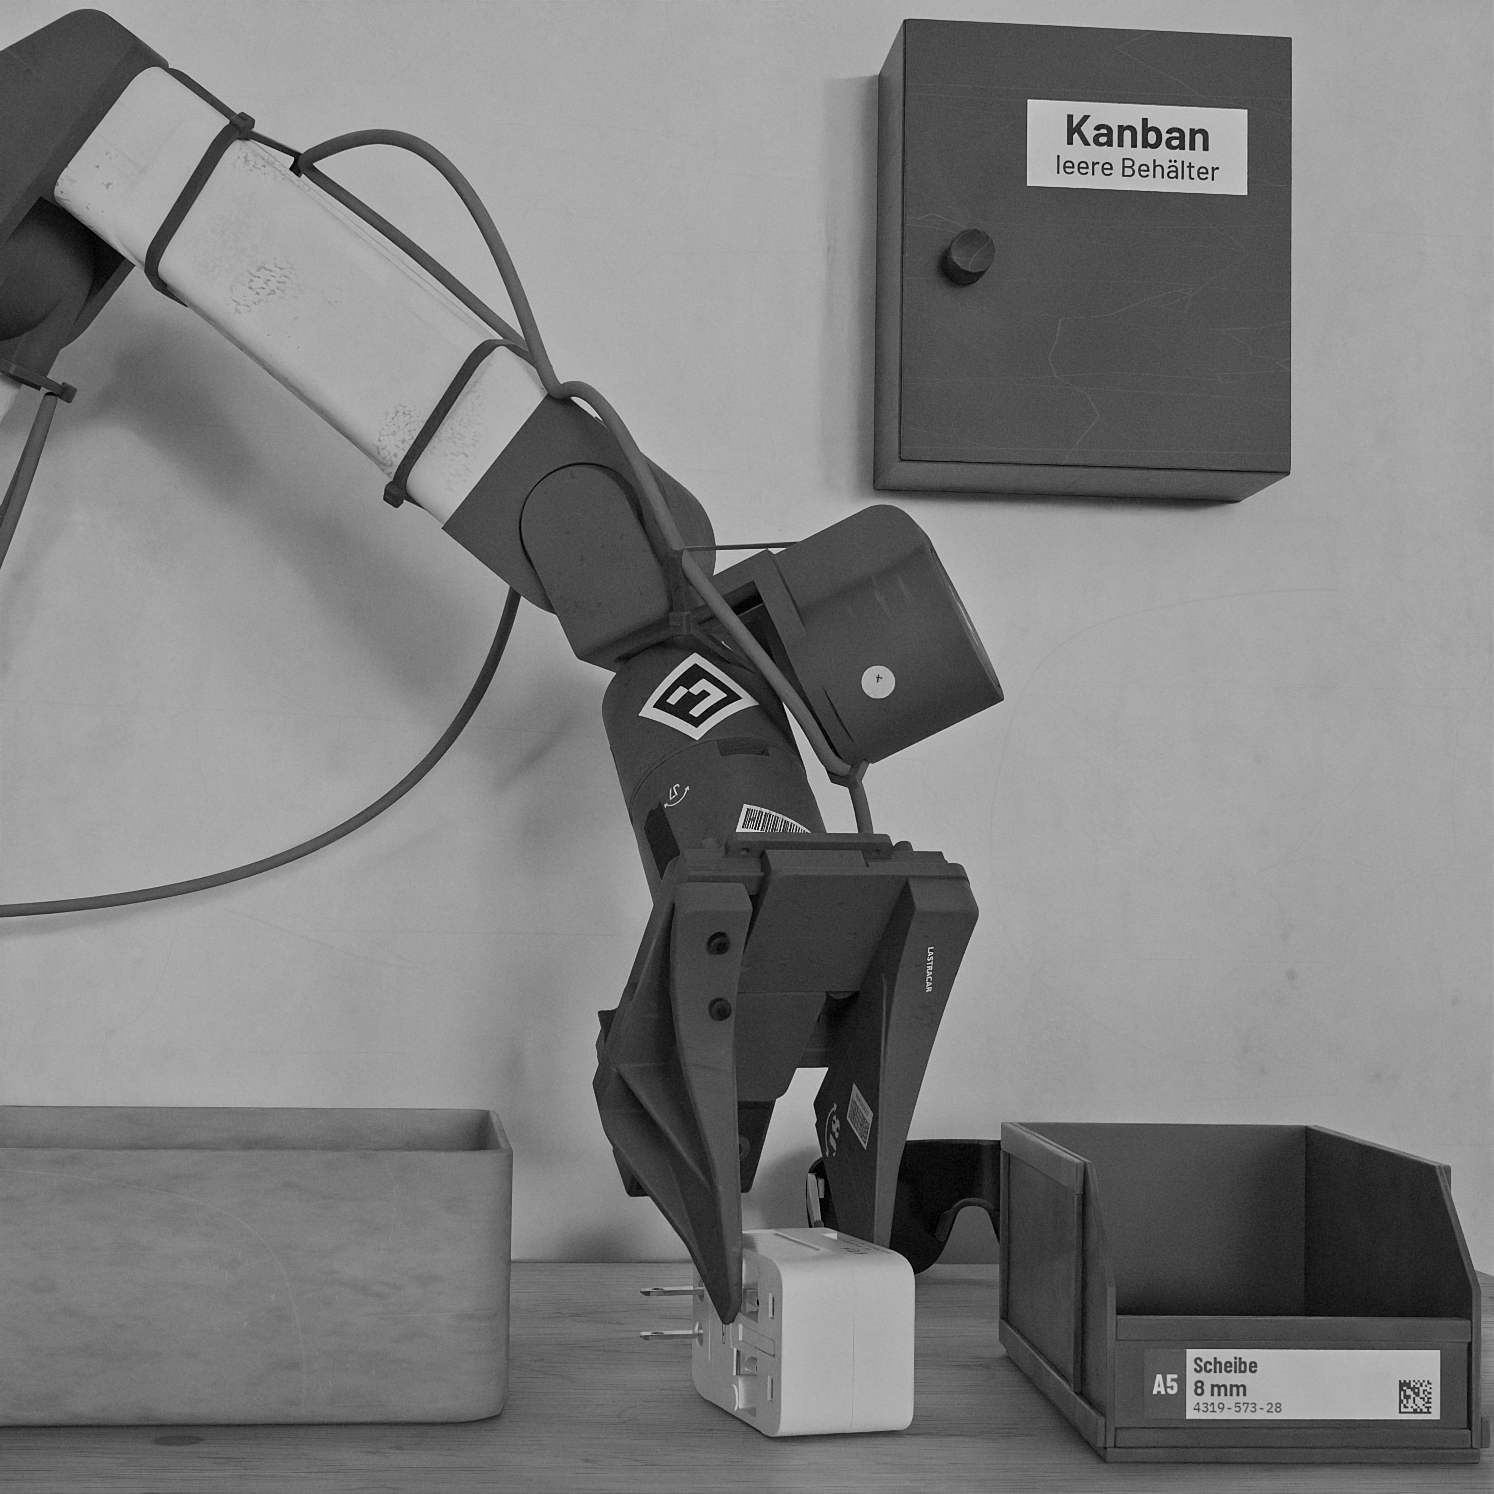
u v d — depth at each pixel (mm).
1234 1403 682
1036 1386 786
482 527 813
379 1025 1070
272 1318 705
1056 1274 754
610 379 1094
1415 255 1130
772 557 805
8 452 1069
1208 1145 846
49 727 1064
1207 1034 1102
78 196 849
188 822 1067
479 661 1082
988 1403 757
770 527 1097
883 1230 739
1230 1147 846
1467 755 1120
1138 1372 682
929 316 1033
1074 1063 1096
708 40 1106
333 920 1070
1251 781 1110
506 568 811
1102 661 1107
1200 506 1115
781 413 1100
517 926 1077
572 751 1084
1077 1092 1095
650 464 808
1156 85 1047
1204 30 1127
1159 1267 843
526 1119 1073
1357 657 1117
